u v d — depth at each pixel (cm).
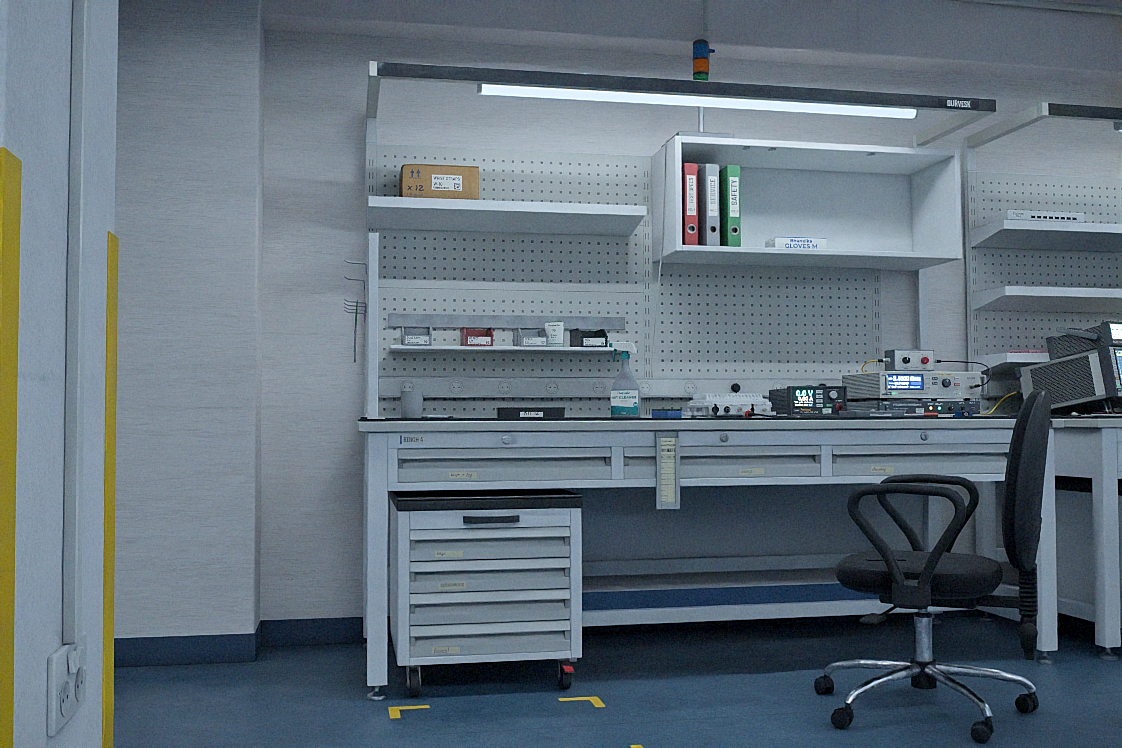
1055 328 463.0
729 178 407.8
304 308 408.8
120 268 373.0
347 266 412.5
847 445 356.7
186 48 380.1
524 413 382.2
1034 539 287.1
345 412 410.2
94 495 136.5
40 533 112.3
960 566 297.3
